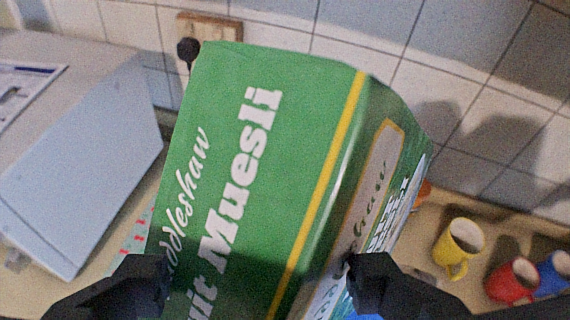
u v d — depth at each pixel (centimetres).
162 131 73.1
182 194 10.6
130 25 55.6
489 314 6.3
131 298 9.0
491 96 45.2
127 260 9.8
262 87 8.8
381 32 43.9
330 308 12.6
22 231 33.7
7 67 42.1
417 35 42.4
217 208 9.6
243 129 9.1
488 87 44.3
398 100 9.0
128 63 46.8
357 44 46.6
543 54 37.1
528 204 59.5
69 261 44.6
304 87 8.0
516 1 33.6
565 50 35.3
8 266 36.8
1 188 29.3
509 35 37.3
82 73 42.7
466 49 41.2
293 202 8.1
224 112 9.6
